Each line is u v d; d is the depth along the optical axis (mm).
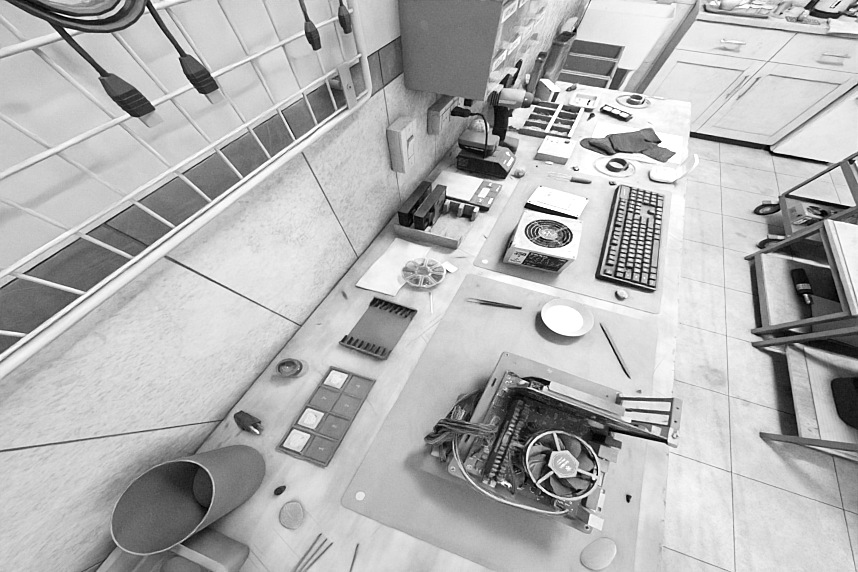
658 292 671
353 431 505
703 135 2439
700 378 1368
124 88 173
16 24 166
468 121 1018
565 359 581
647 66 2410
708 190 2107
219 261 361
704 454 1198
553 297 658
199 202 305
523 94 779
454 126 911
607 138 1002
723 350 1446
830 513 1101
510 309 639
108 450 342
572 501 381
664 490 468
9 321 218
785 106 2071
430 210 696
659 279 691
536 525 440
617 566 417
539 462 376
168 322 336
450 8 421
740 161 2307
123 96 174
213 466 382
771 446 1219
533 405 445
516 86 1036
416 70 519
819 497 1127
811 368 1275
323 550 421
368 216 666
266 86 293
